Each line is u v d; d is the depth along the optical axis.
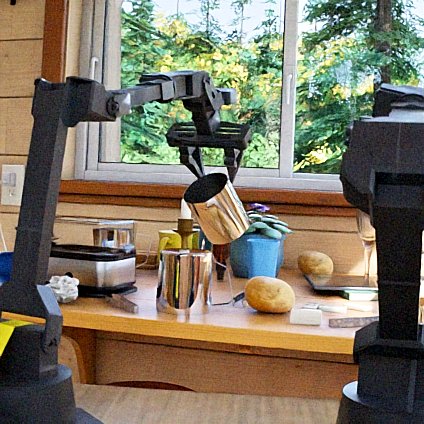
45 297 0.812
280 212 1.765
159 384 1.744
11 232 1.978
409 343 0.741
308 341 1.029
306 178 1.884
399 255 0.616
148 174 1.955
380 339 0.750
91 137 2.009
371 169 0.566
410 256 0.614
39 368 0.795
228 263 1.819
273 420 0.938
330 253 1.751
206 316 1.132
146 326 1.093
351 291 1.350
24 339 0.804
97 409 0.952
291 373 1.788
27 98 1.950
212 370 1.842
